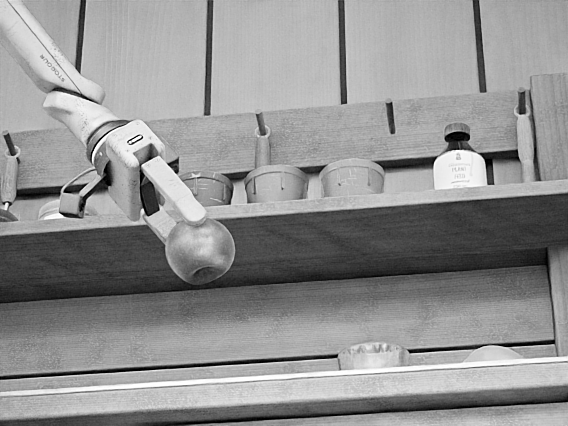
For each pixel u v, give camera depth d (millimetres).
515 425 1512
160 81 2326
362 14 2337
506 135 2164
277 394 1532
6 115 2333
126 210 1746
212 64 2329
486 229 1988
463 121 2185
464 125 2050
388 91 2260
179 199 1651
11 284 2109
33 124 2318
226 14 2372
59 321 2115
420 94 2250
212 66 2327
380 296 2067
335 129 2208
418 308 2051
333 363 2027
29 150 2263
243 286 2104
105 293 2132
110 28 2390
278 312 2076
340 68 2300
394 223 1974
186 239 1642
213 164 2207
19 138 2276
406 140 2183
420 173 2183
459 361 2004
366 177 2014
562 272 2009
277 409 1541
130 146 1679
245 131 2228
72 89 1754
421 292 2062
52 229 1988
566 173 2082
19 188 2233
